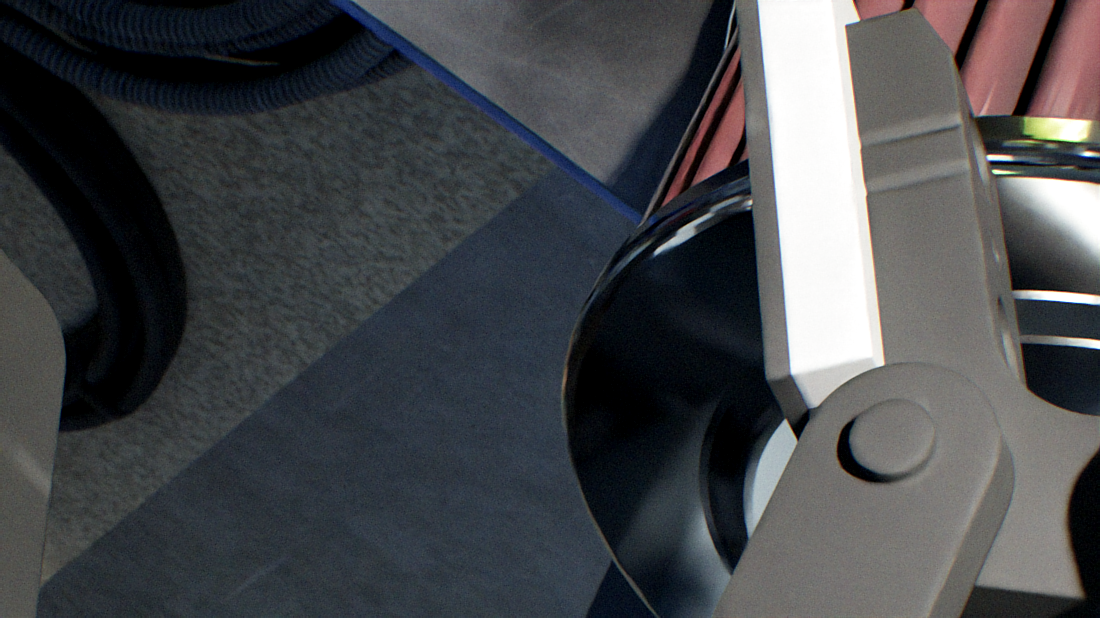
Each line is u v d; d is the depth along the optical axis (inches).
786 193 5.72
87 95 44.07
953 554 5.01
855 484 5.20
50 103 43.72
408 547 73.95
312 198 43.88
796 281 5.58
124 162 44.89
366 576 76.96
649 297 11.10
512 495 68.36
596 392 12.00
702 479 12.26
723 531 12.60
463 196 41.80
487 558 72.32
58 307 51.66
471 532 71.34
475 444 66.79
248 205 45.00
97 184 44.56
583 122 14.99
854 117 5.92
